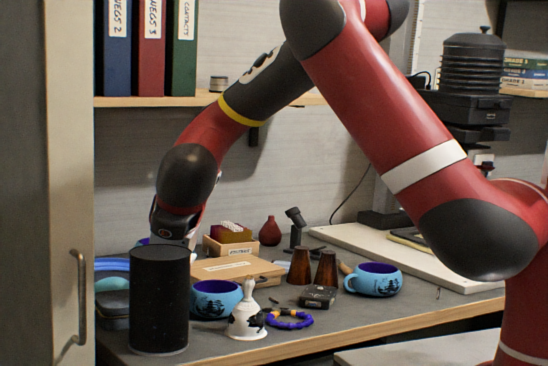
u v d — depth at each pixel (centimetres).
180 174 125.5
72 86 114.7
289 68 120.9
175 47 157.8
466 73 186.8
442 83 191.9
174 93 160.7
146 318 130.1
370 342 158.1
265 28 194.2
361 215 222.6
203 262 172.9
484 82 186.8
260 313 142.5
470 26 233.5
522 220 96.7
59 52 112.2
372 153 98.0
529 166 268.9
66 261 122.4
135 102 155.1
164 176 127.1
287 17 100.5
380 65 96.5
